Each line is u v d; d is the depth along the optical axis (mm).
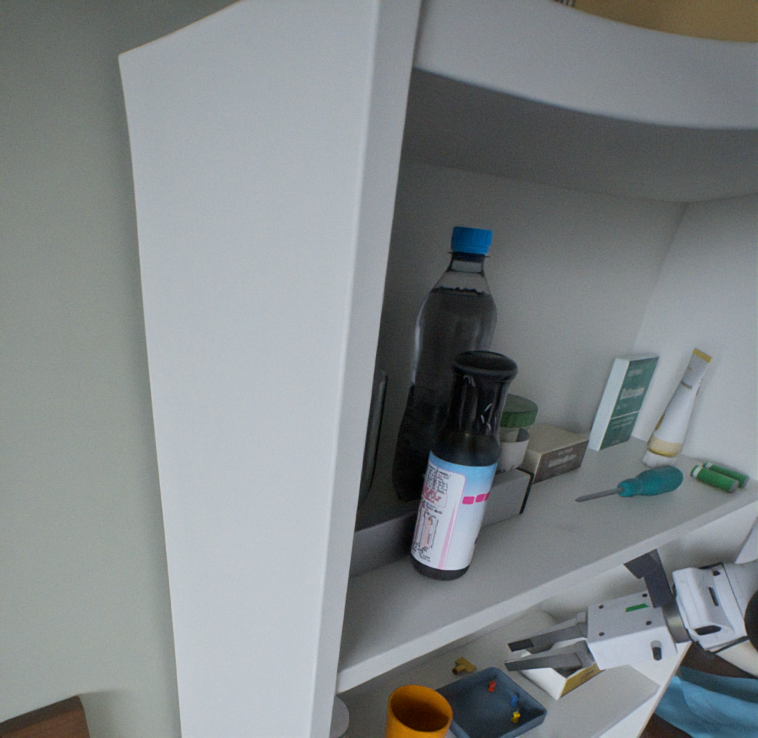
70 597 458
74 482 414
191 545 413
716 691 1063
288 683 331
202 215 273
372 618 369
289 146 206
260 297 249
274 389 259
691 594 576
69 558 441
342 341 210
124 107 325
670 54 240
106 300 368
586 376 703
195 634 463
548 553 464
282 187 216
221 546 365
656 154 326
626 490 562
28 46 299
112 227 349
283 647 324
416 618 373
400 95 176
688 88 255
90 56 311
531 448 578
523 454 538
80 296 358
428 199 449
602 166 368
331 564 265
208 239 274
